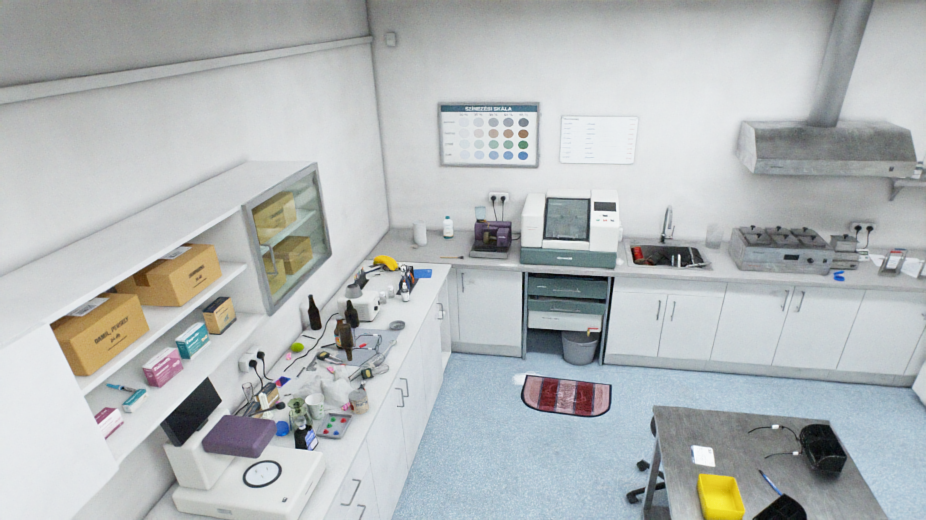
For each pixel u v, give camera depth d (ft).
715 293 11.965
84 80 5.218
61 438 4.056
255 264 6.578
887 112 11.347
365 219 13.008
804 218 12.708
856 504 6.330
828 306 11.631
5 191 4.638
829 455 6.874
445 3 11.888
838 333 11.889
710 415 7.782
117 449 4.774
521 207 13.873
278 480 6.498
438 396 12.685
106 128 5.602
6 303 4.164
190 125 6.838
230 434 6.204
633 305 12.478
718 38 11.260
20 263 4.805
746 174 12.471
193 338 6.000
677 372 13.211
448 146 13.407
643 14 11.299
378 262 12.555
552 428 11.596
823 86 10.775
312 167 7.759
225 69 7.444
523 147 13.082
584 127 12.590
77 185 5.313
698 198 12.940
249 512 6.195
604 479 10.287
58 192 5.120
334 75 10.819
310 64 9.814
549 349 14.288
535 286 12.734
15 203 4.728
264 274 6.696
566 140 12.810
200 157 7.066
